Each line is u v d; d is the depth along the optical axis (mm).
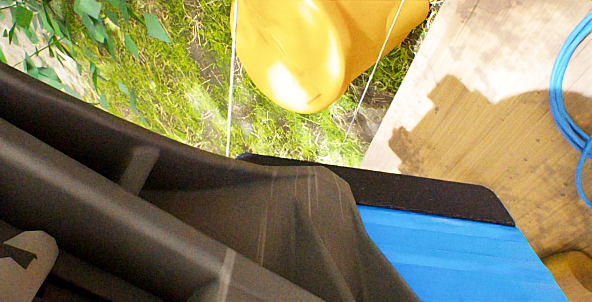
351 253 104
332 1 864
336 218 112
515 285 114
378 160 295
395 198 141
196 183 78
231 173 83
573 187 209
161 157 66
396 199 141
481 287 112
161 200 73
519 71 195
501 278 116
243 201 89
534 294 112
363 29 941
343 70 903
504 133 218
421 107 244
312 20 866
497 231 133
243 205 88
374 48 1006
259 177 96
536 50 185
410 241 124
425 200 143
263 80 1094
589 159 196
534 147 211
